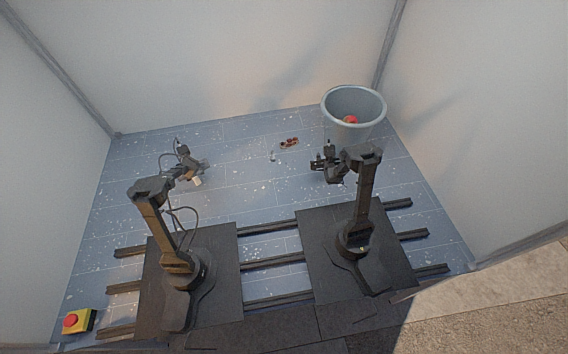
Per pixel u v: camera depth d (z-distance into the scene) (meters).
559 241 1.851
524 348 1.508
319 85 1.409
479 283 1.718
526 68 0.676
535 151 0.686
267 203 1.141
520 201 0.748
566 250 1.813
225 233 1.030
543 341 1.522
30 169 0.908
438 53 0.960
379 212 1.043
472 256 0.955
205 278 0.923
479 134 0.843
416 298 1.686
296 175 1.220
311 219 1.044
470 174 0.906
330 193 1.151
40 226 0.909
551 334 1.540
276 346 1.578
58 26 0.986
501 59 0.735
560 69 0.606
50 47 1.040
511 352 1.500
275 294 0.920
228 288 0.907
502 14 0.714
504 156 0.772
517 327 1.568
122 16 0.991
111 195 1.216
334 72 1.356
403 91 1.217
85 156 1.200
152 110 1.361
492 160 0.813
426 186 1.143
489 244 0.878
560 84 0.610
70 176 1.086
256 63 1.242
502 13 0.714
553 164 0.651
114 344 1.120
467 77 0.853
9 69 0.899
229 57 1.194
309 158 1.275
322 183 1.185
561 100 0.613
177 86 1.271
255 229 1.039
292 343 1.582
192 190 1.205
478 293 1.684
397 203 1.069
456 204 0.997
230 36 1.117
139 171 1.292
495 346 1.520
